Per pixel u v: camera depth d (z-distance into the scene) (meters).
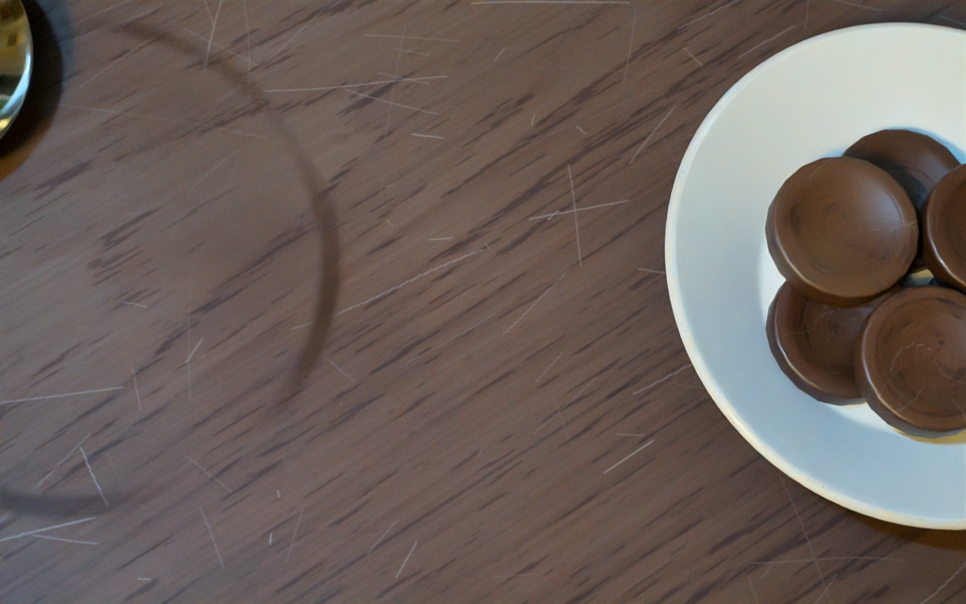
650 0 0.457
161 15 0.441
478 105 0.444
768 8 0.460
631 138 0.446
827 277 0.419
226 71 0.439
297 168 0.435
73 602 0.402
